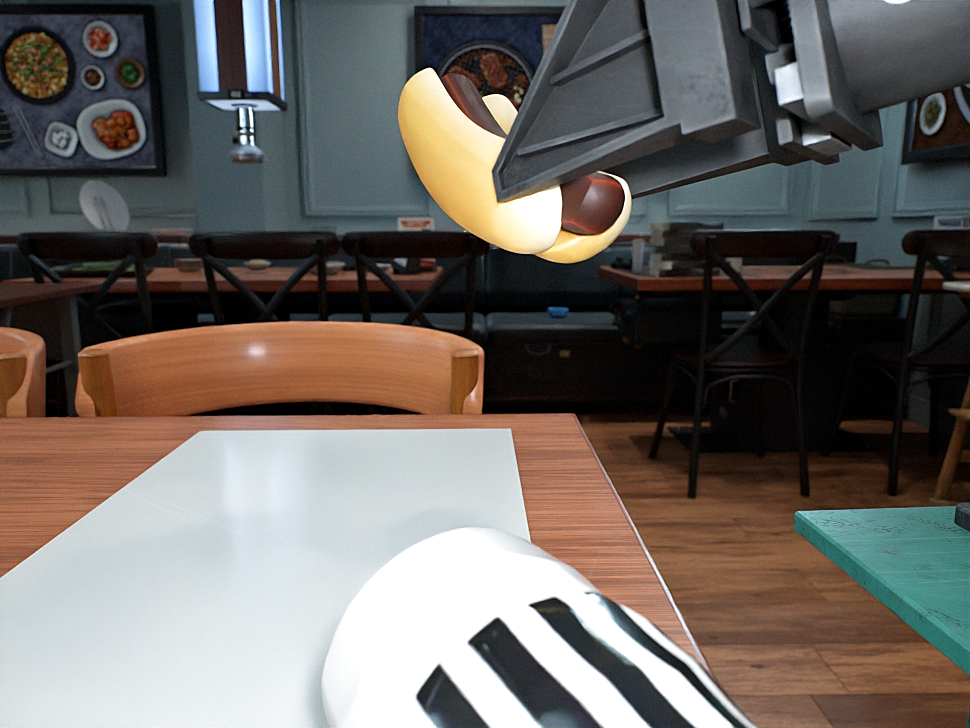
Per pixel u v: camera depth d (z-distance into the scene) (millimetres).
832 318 3587
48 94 4376
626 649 153
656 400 3773
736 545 2127
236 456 550
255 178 4084
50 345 2138
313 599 337
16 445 583
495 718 142
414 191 4586
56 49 4332
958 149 3026
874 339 3524
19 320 2119
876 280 2502
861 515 408
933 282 2506
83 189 4197
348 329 976
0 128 4406
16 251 3913
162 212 4576
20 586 350
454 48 4372
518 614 163
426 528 417
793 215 4656
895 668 1531
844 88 200
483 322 3652
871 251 3855
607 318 3650
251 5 2604
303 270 2330
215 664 287
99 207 4225
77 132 4418
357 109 4491
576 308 4068
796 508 2406
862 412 3655
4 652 296
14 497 470
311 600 336
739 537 2182
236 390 966
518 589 174
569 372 3531
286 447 573
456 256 2367
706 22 186
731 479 2685
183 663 288
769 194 4629
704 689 147
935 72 198
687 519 2318
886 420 3502
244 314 2796
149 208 4568
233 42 2618
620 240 4159
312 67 4443
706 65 187
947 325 3238
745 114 193
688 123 192
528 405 3766
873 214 3782
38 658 291
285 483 492
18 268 3912
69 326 2097
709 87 188
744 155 273
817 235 2341
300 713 258
